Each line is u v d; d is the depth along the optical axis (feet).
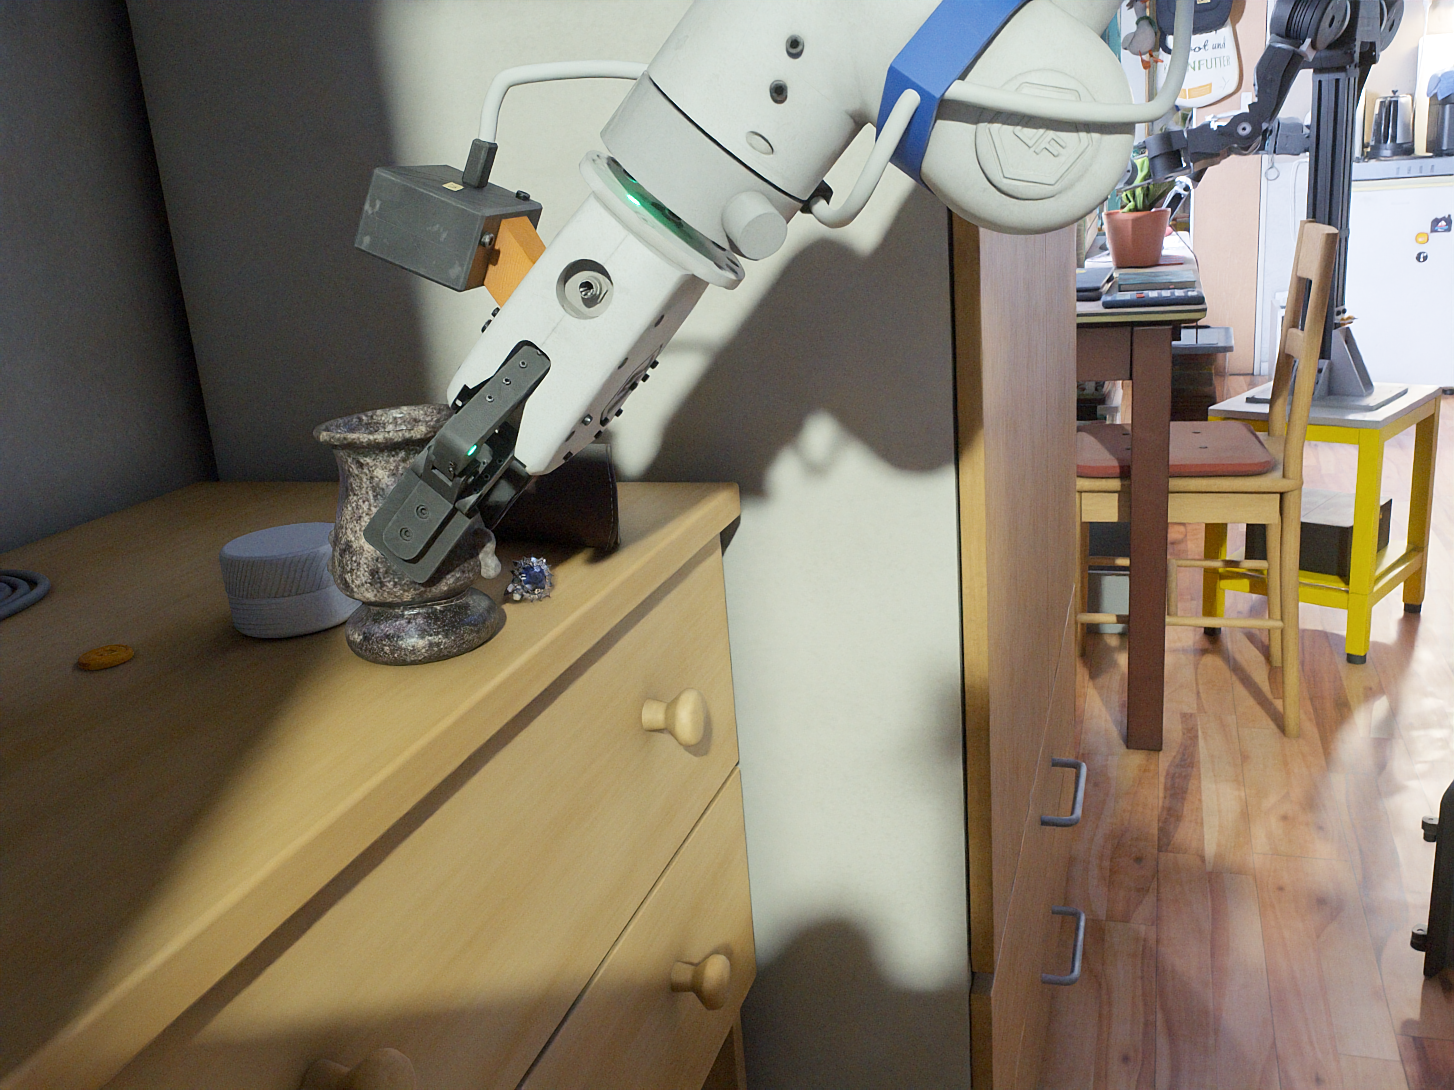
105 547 2.494
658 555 2.191
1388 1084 4.399
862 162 2.403
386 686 1.668
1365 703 7.298
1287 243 16.651
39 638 1.975
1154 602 6.691
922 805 2.775
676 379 2.654
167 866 1.251
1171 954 5.207
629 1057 2.211
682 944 2.453
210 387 3.035
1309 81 15.995
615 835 2.135
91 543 2.534
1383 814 6.118
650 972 2.297
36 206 2.661
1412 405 7.756
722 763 2.661
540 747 1.867
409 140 2.680
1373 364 15.026
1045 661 4.024
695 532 2.364
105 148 2.833
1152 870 5.816
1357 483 7.534
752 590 2.747
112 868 1.255
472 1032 1.693
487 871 1.724
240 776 1.438
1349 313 14.942
